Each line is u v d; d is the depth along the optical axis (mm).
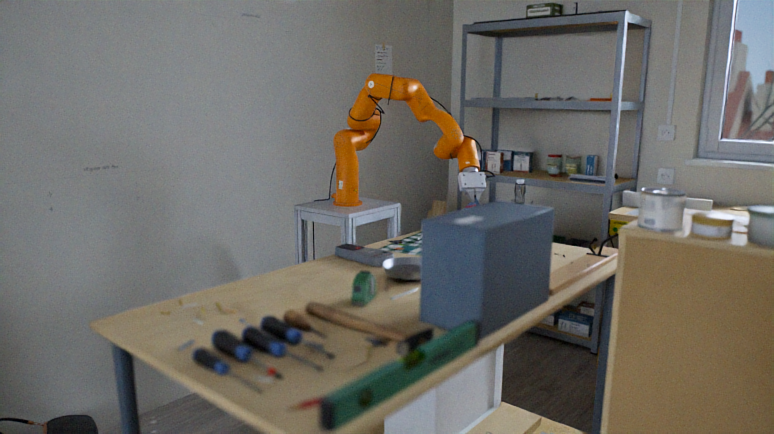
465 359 1058
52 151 2038
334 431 827
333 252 3203
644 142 3108
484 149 3501
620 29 2709
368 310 1299
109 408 2333
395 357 1065
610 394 1465
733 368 1269
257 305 1325
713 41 2896
